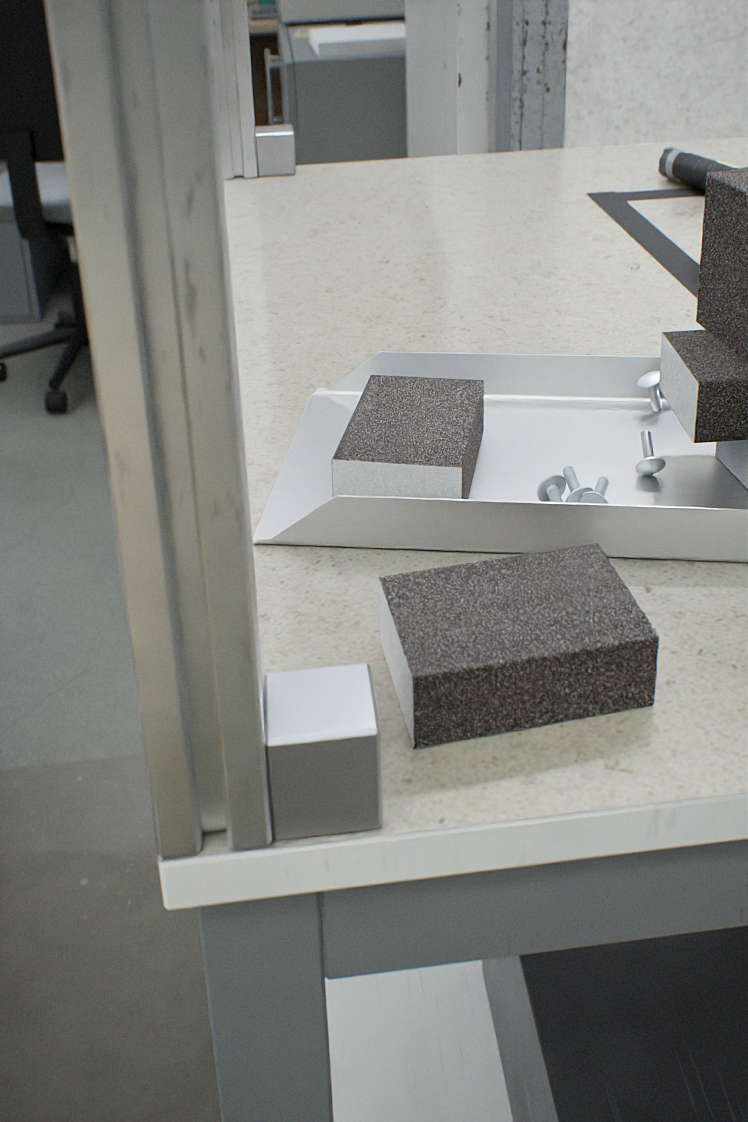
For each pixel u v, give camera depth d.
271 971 0.426
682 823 0.409
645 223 0.985
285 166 1.159
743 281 0.565
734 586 0.516
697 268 0.882
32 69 2.744
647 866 0.428
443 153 1.787
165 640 0.355
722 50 1.444
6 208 2.956
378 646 0.486
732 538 0.526
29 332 3.612
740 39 1.441
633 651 0.435
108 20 0.287
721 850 0.429
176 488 0.345
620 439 0.639
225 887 0.395
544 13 1.396
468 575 0.475
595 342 0.764
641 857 0.426
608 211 1.019
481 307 0.826
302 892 0.400
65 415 3.080
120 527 0.338
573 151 1.212
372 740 0.381
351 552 0.550
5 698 2.067
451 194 1.084
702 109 1.470
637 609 0.451
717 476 0.600
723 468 0.607
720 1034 0.920
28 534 2.555
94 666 2.139
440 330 0.791
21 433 2.995
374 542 0.549
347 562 0.543
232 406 0.328
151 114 0.303
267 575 0.536
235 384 0.332
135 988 1.536
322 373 0.734
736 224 0.565
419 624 0.447
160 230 0.315
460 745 0.432
